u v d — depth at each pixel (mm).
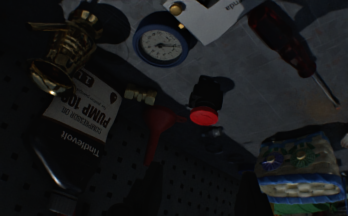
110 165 421
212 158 594
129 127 505
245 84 320
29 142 240
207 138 495
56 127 261
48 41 227
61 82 250
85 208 339
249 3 187
